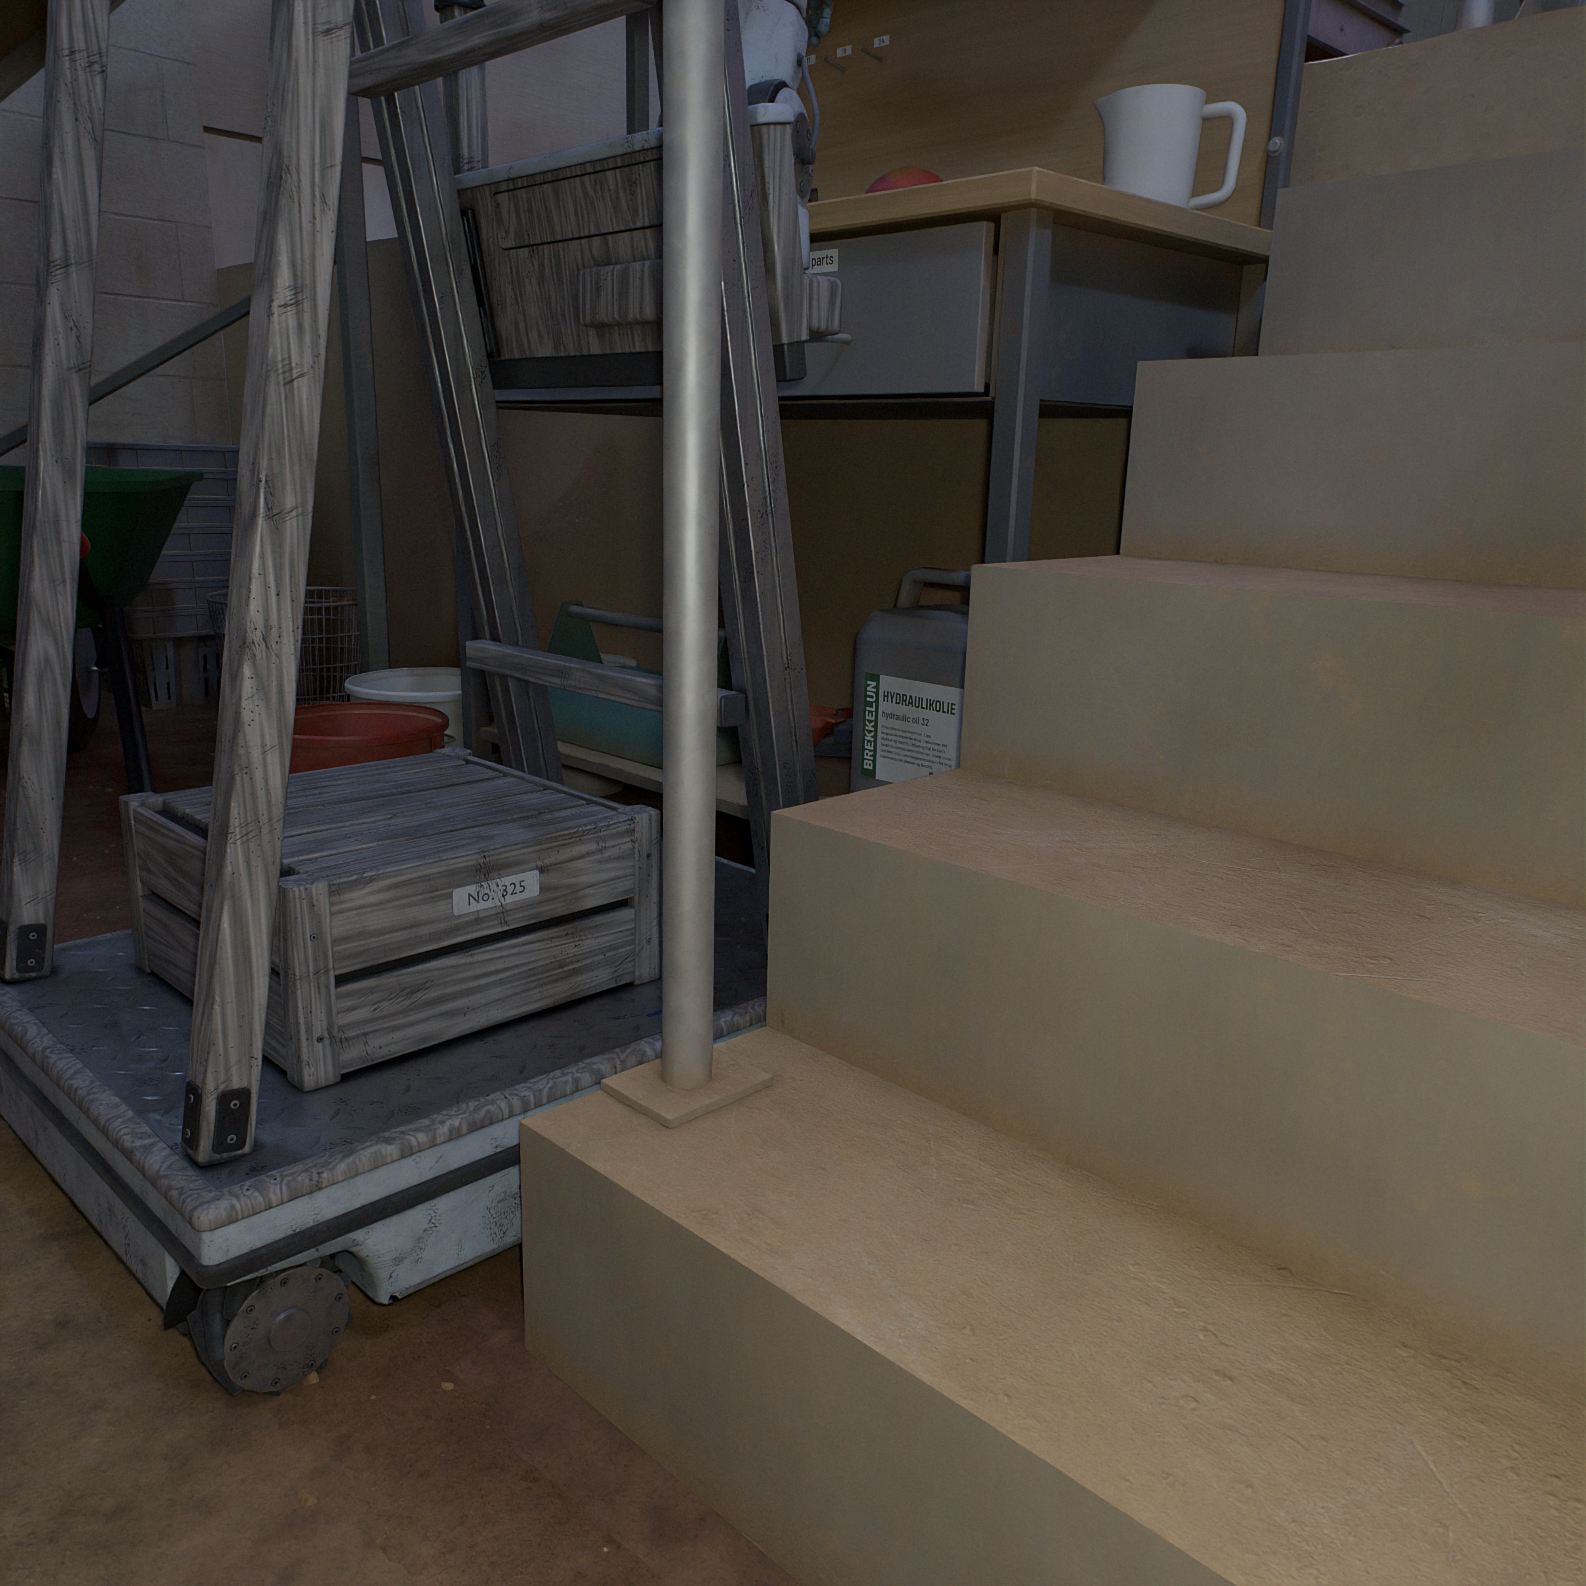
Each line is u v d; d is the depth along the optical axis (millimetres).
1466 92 1478
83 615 2180
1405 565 1137
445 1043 1072
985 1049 929
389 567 3339
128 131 3539
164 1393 927
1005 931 899
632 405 1736
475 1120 964
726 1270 786
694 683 891
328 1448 879
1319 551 1187
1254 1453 638
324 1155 902
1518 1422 666
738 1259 778
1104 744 1098
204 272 3733
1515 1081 681
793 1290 750
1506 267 1262
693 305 830
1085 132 1756
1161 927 813
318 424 834
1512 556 1078
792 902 1048
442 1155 952
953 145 1904
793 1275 764
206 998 871
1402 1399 678
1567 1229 675
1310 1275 778
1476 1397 682
